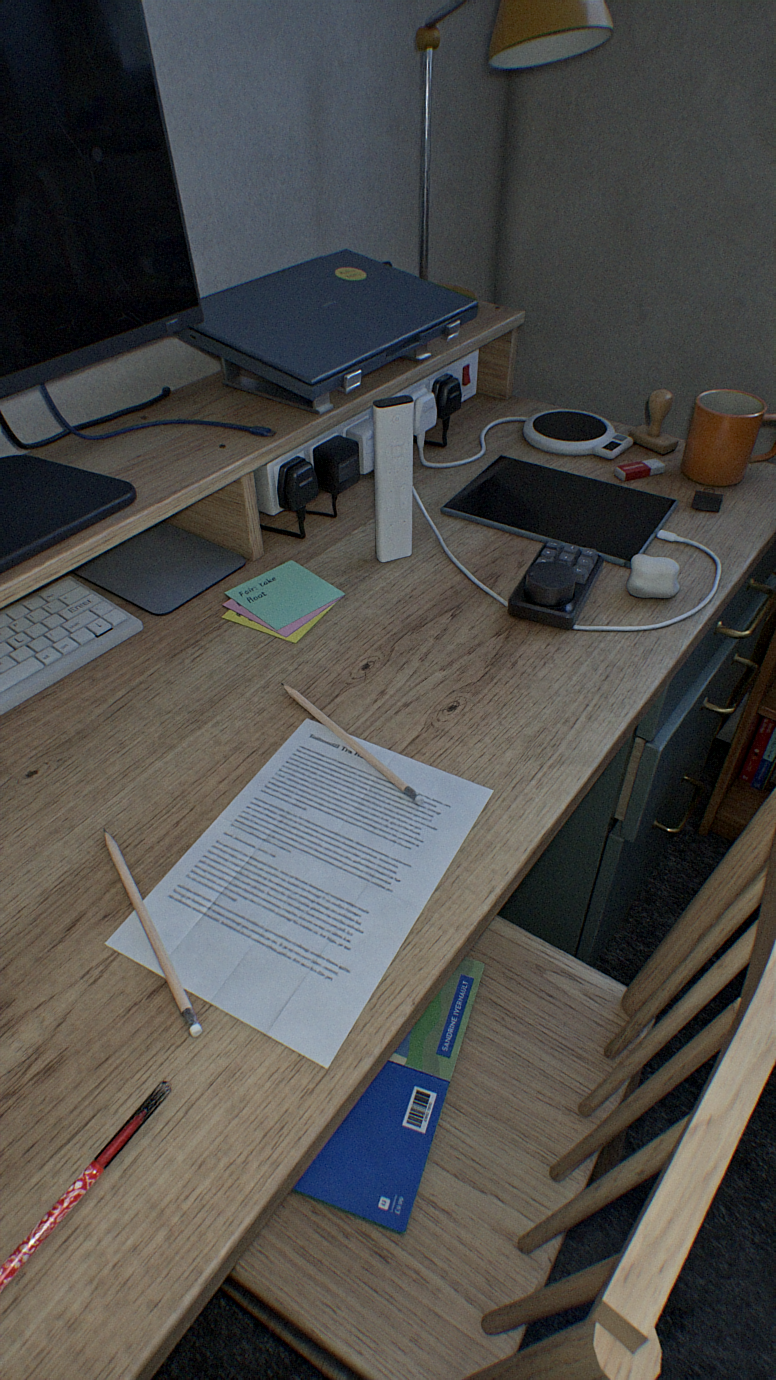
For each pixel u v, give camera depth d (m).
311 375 0.822
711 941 0.621
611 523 0.952
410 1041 0.793
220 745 0.701
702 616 0.832
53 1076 0.495
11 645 0.776
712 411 0.977
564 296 1.449
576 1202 0.553
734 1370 0.969
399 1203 0.690
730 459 1.002
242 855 0.614
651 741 0.906
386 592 0.867
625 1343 0.307
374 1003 0.528
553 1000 0.831
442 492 1.026
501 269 1.491
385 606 0.848
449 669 0.773
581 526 0.948
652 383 1.440
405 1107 0.747
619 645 0.798
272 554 0.923
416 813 0.643
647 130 1.236
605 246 1.362
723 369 1.357
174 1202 0.445
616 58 1.210
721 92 1.157
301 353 0.853
